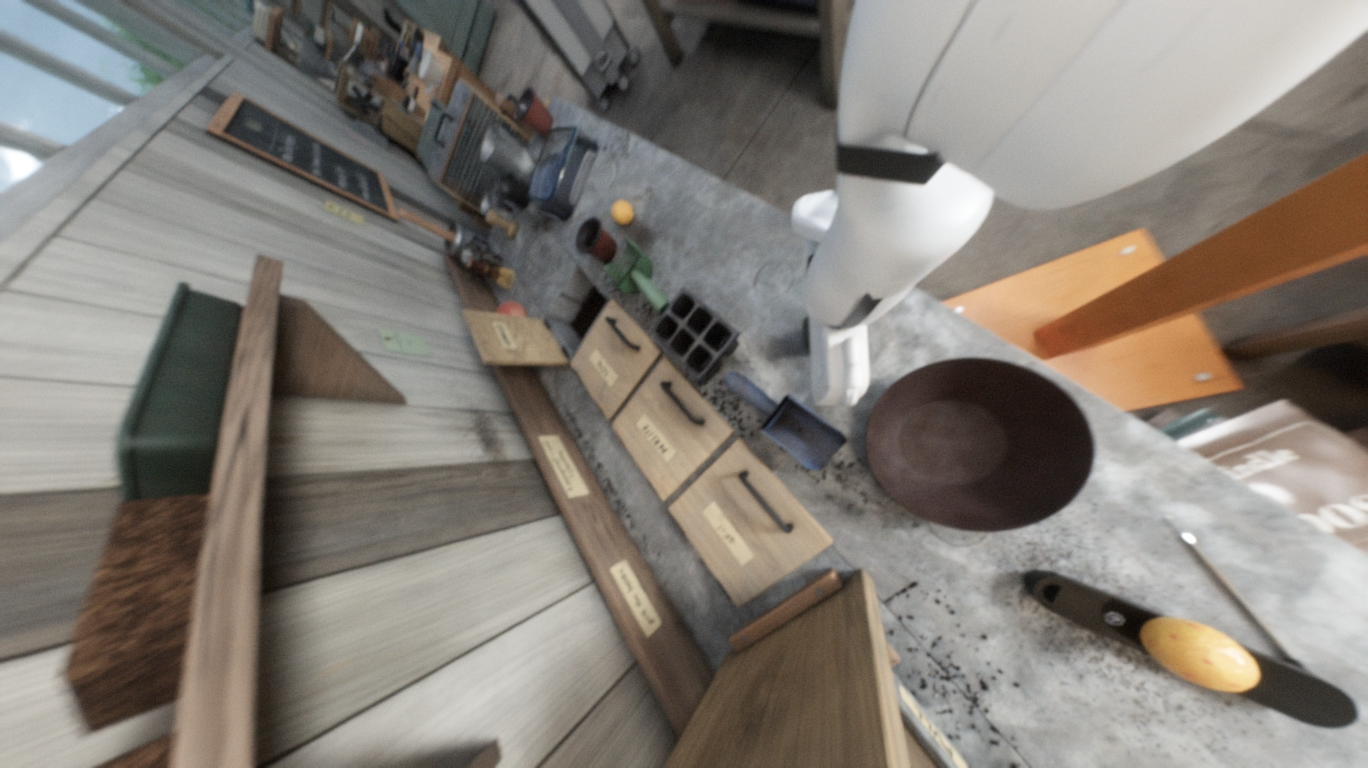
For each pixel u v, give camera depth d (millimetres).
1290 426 479
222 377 233
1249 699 194
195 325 244
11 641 164
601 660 391
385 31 2998
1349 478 427
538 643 358
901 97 81
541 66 2608
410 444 437
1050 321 815
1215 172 677
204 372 226
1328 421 578
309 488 318
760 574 404
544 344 674
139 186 431
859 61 82
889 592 333
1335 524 427
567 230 728
